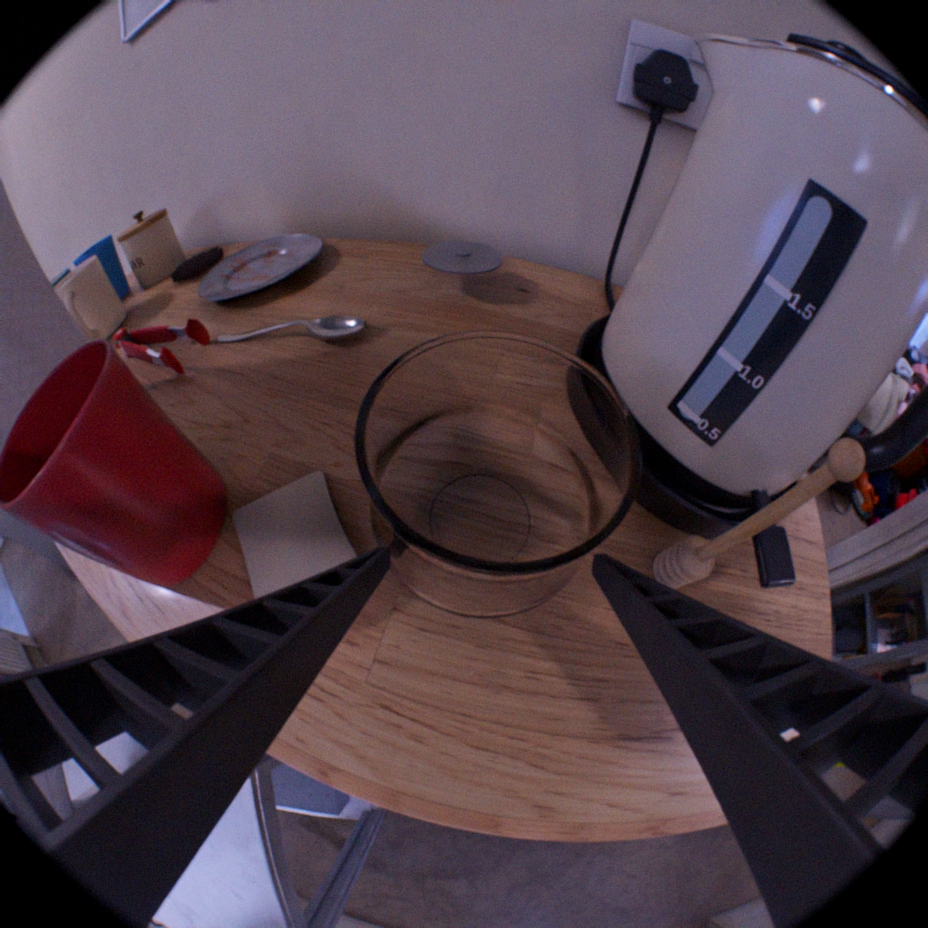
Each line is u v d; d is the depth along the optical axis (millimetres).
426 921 317
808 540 146
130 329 243
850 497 1142
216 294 241
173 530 106
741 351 91
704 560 114
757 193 59
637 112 157
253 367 202
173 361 182
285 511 141
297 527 136
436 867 465
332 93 189
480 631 125
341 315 235
